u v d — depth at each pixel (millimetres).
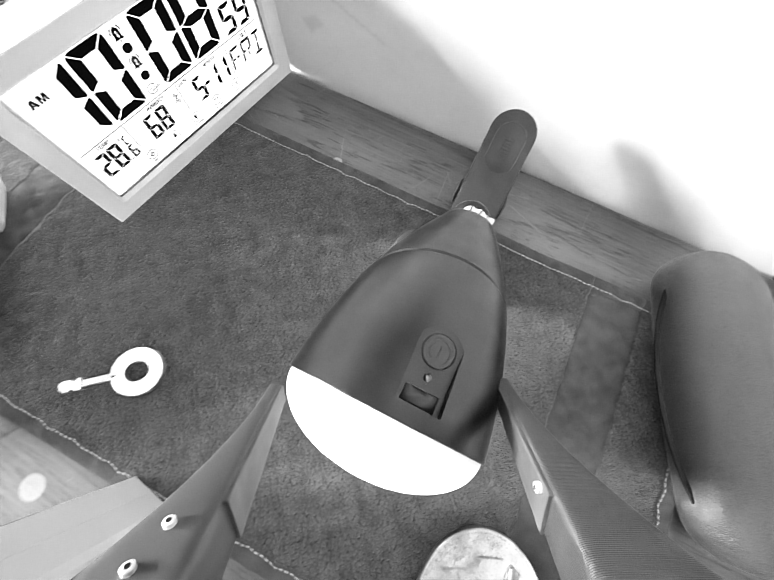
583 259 238
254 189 241
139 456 187
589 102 198
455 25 195
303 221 235
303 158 250
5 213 228
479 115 239
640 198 237
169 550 73
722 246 240
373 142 262
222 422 193
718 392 168
